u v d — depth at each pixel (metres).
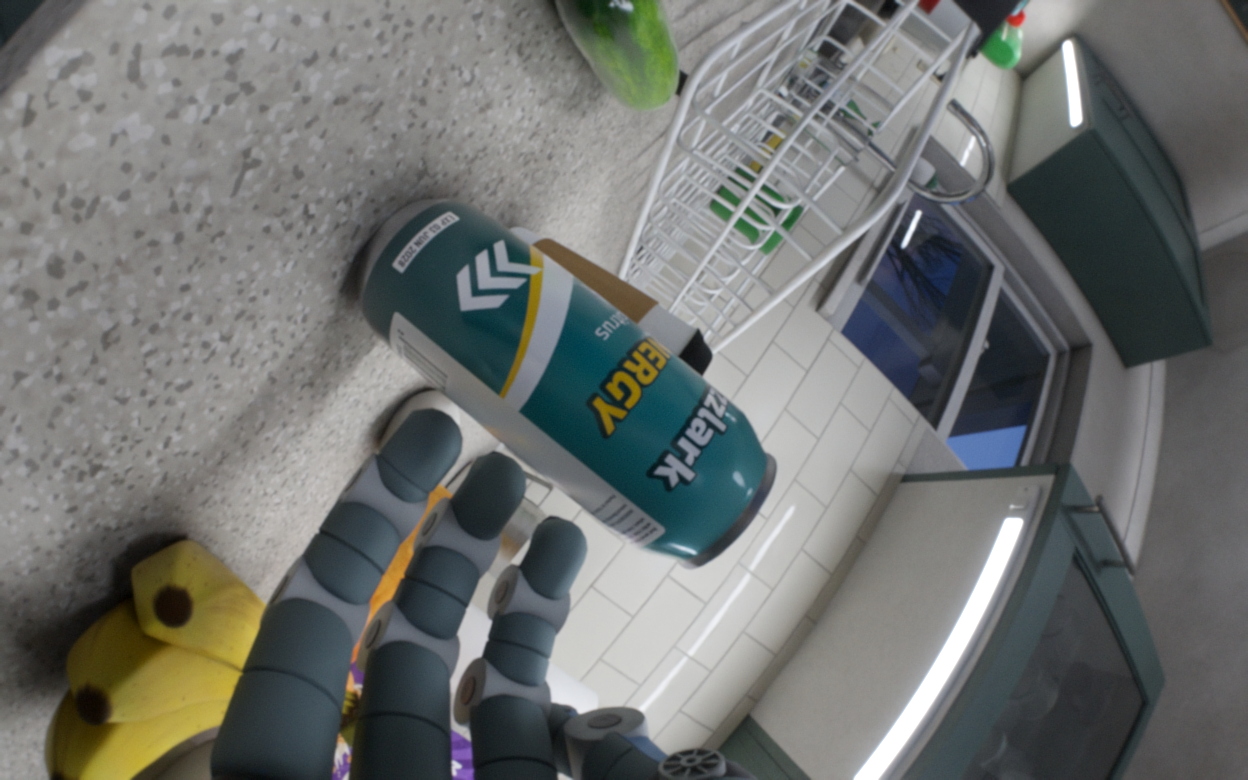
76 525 0.070
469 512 0.164
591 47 0.105
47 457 0.055
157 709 0.082
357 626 0.119
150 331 0.070
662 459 0.114
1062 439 0.791
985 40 0.700
